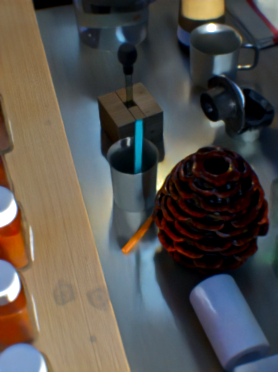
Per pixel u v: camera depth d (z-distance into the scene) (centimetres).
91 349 39.4
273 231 64.0
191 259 58.3
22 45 60.0
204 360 55.1
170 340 56.4
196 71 77.2
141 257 62.4
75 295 42.0
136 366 54.9
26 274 43.1
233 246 56.6
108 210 66.3
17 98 55.0
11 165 49.8
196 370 54.5
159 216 59.3
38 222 46.0
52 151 50.7
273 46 84.0
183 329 57.1
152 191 64.6
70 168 49.4
